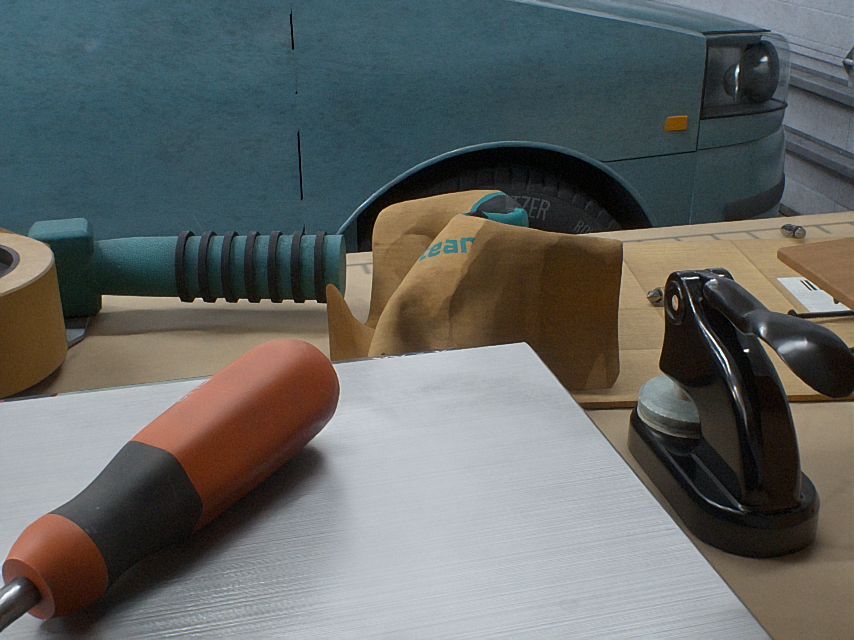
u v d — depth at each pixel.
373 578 0.272
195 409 0.292
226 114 1.606
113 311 0.585
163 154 1.609
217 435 0.286
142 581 0.272
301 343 0.325
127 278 0.556
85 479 0.317
